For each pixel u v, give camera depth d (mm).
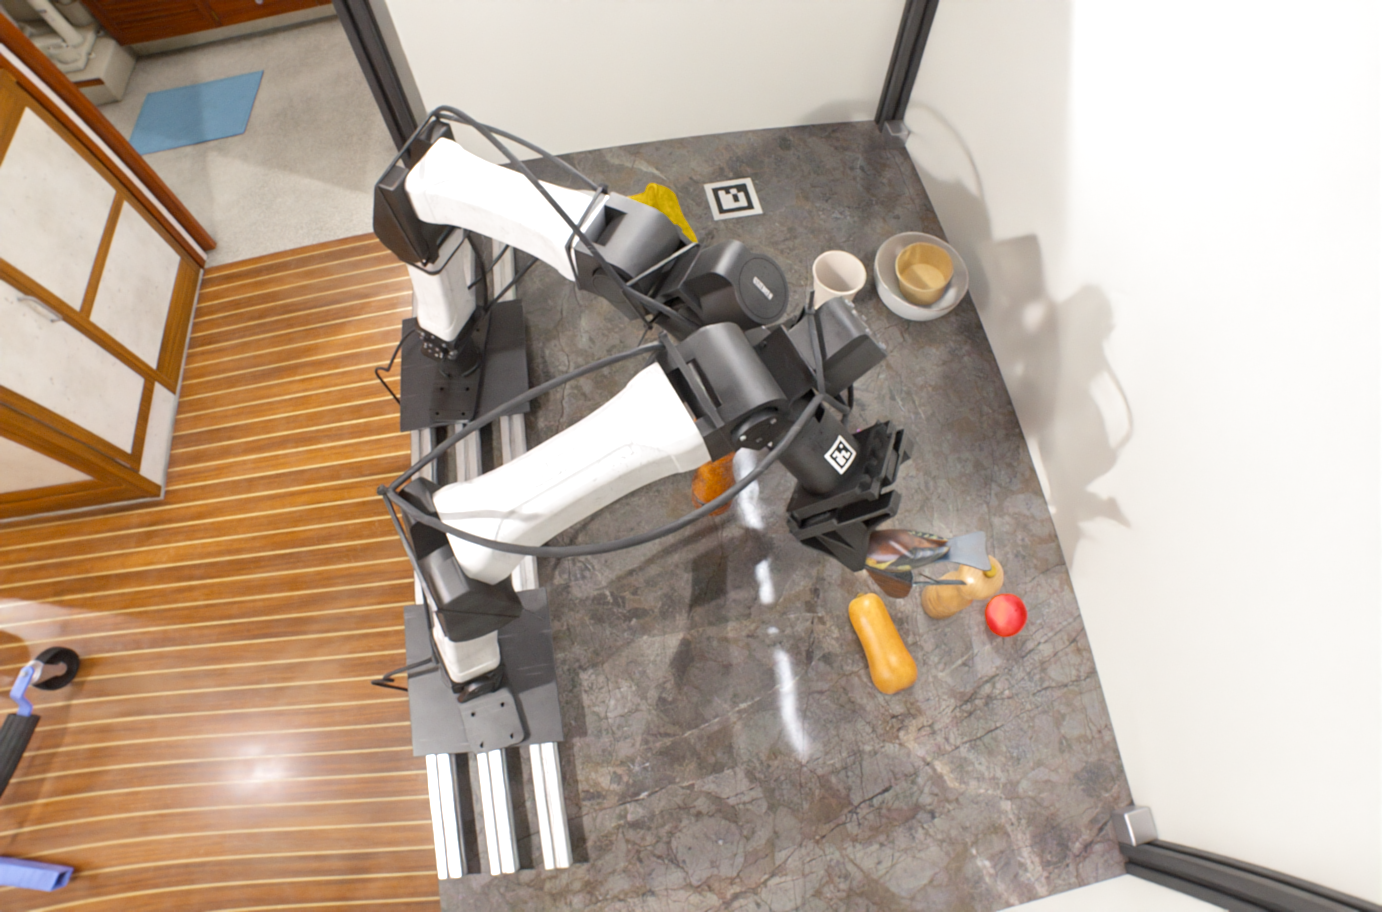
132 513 1943
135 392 1883
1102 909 682
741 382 455
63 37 2621
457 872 766
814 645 901
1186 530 677
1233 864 627
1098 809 801
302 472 1990
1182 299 637
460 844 788
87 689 1730
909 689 874
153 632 1797
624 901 779
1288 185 496
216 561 1882
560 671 893
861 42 1100
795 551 951
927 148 1158
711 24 1035
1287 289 513
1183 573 687
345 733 1697
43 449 1569
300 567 1876
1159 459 710
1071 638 891
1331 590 509
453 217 610
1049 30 753
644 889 785
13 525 1931
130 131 2648
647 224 563
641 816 820
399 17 924
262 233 2368
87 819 1596
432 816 793
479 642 643
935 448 1006
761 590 931
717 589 933
